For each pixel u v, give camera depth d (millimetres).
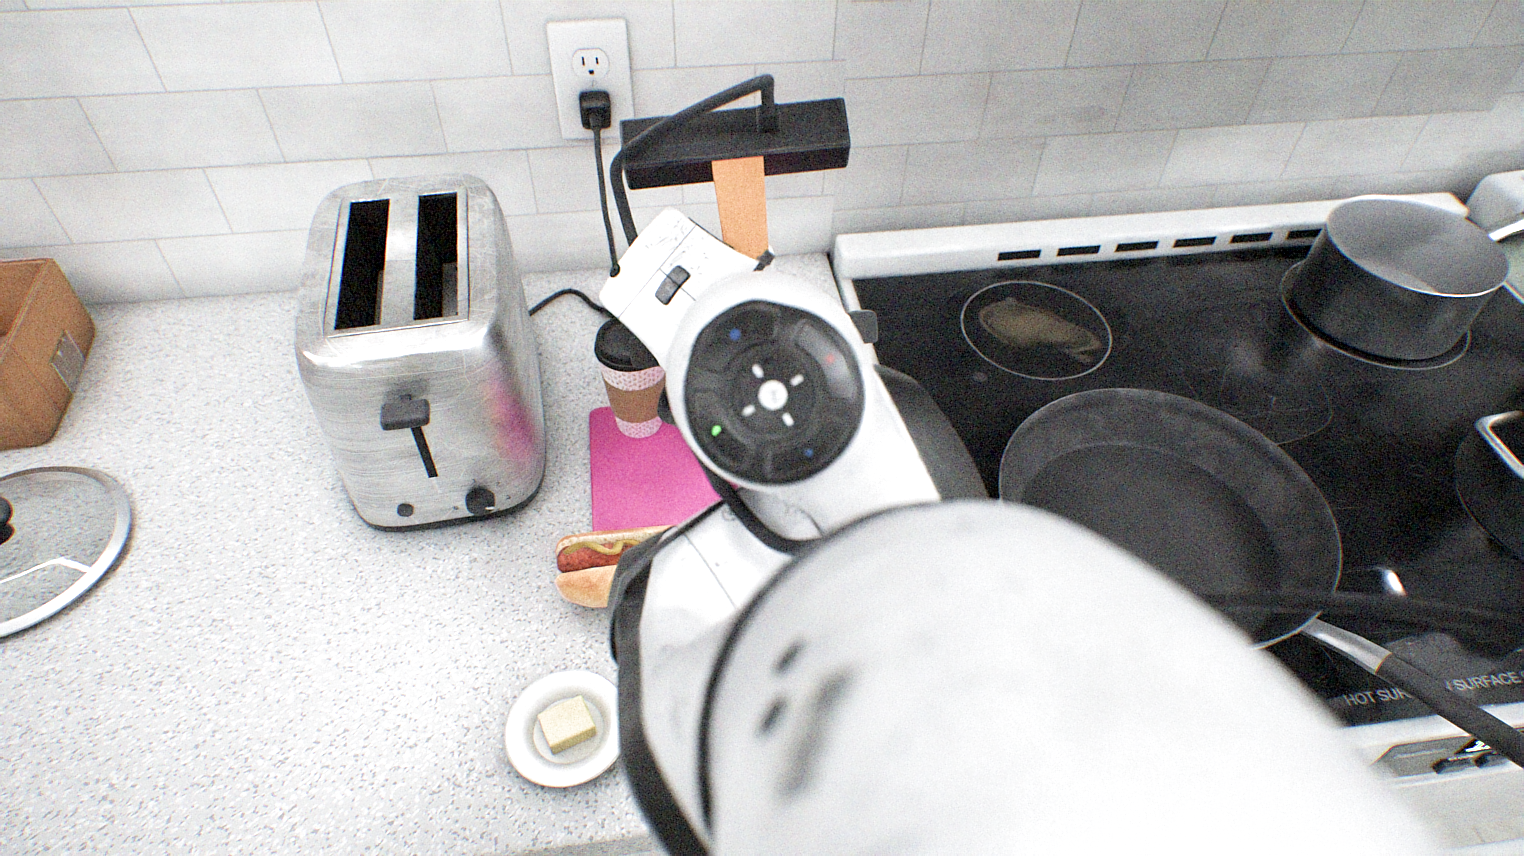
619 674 330
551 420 902
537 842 640
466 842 638
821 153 516
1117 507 834
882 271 1052
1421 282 1060
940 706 122
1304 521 794
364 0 817
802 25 890
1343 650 689
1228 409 926
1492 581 796
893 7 890
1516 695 725
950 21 908
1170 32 951
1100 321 1011
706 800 211
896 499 385
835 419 355
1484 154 1127
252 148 899
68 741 679
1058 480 853
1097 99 995
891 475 381
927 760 114
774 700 157
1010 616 139
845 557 195
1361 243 1070
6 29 792
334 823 645
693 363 358
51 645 730
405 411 682
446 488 773
